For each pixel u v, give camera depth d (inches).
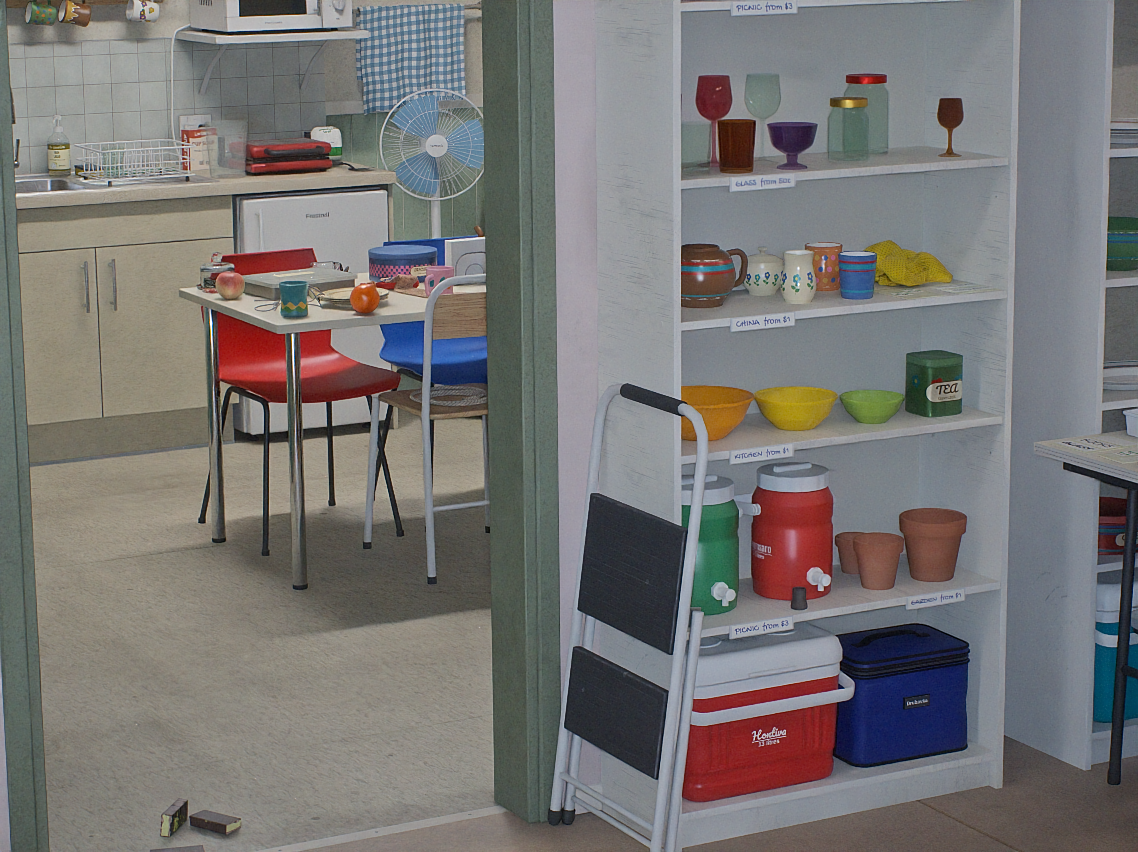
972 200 219.08
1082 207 221.45
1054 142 223.77
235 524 318.71
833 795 217.88
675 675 200.42
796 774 216.04
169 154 373.22
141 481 341.84
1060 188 223.70
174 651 266.81
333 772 230.41
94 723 244.38
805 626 218.92
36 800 197.06
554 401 211.26
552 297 209.58
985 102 216.21
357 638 270.70
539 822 217.78
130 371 352.54
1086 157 220.33
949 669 222.39
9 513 191.83
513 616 215.90
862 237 222.78
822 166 208.93
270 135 379.77
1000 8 213.24
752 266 213.97
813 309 207.83
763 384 220.66
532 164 206.97
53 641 270.72
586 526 212.81
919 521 224.28
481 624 275.29
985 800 221.81
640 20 201.64
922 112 223.46
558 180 208.78
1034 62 224.99
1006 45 213.05
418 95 386.53
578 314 211.66
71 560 302.71
